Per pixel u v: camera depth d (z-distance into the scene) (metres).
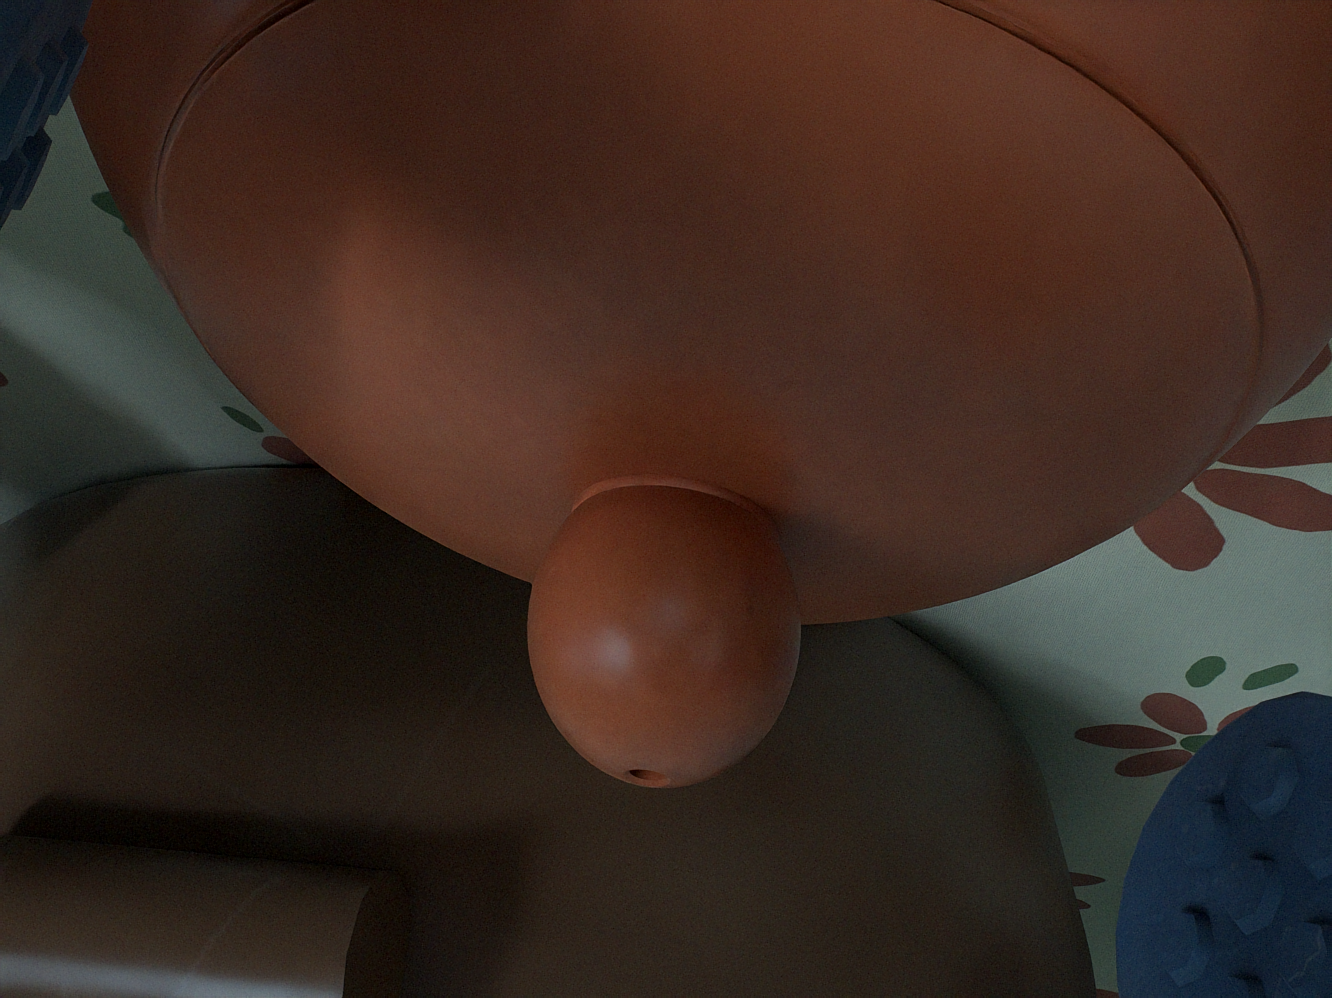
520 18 0.073
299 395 0.096
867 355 0.081
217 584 0.246
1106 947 0.444
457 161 0.077
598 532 0.087
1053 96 0.073
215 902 0.204
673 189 0.075
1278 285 0.086
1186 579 0.257
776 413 0.084
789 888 0.235
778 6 0.071
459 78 0.075
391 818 0.224
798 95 0.072
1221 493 0.233
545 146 0.075
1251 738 0.078
